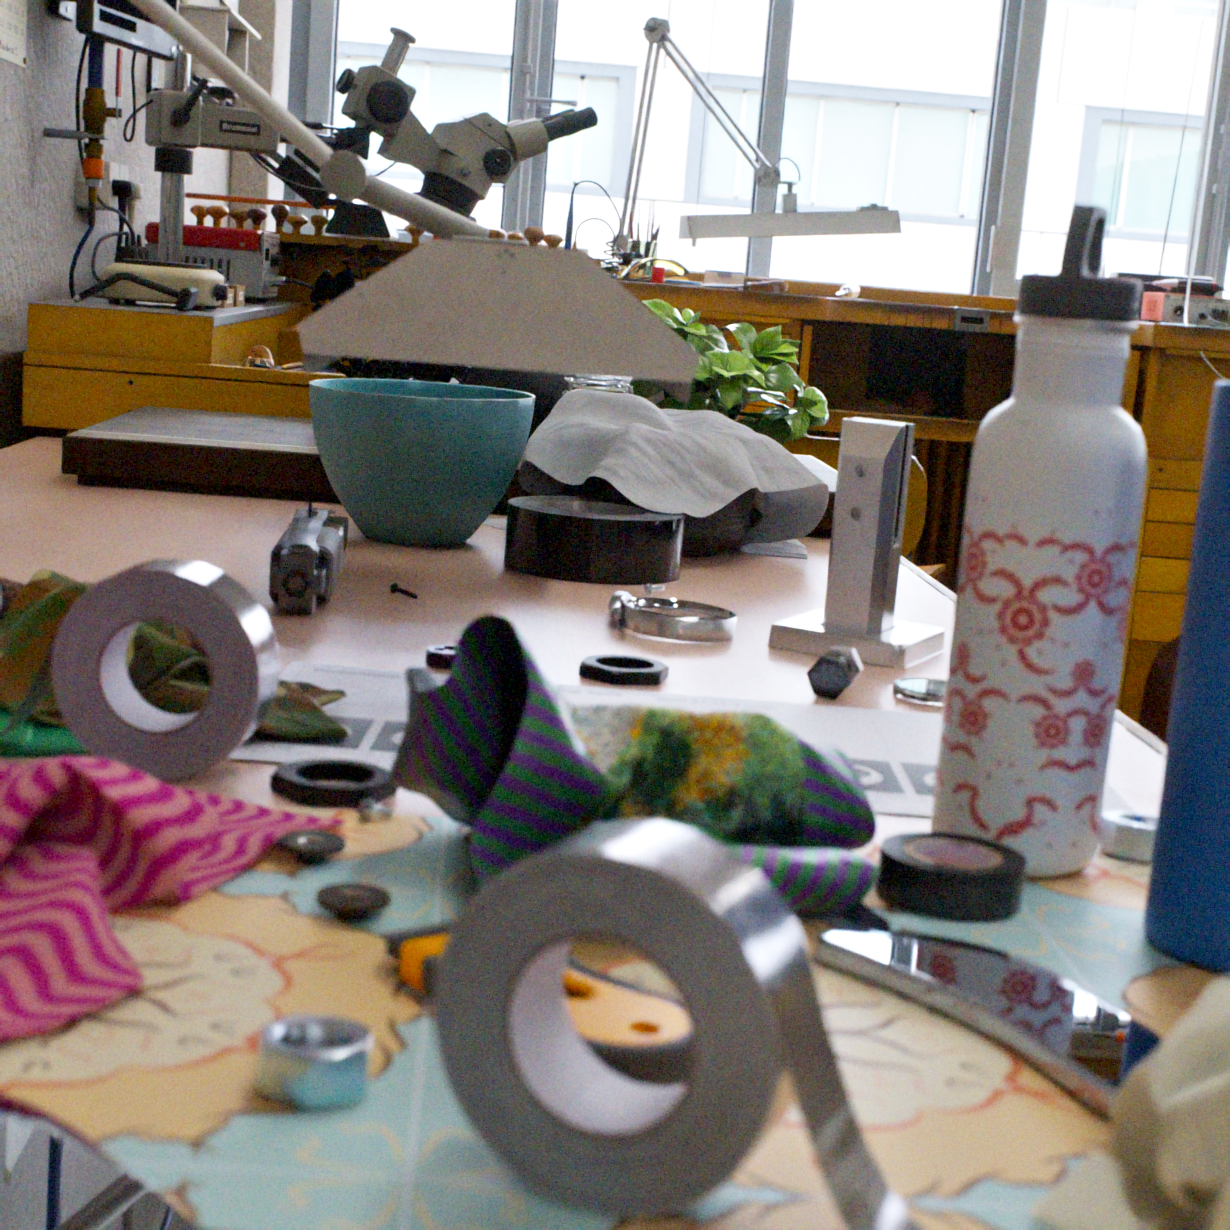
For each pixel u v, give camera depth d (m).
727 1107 0.443
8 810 0.621
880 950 0.637
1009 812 0.754
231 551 1.438
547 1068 0.473
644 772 0.735
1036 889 0.751
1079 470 0.728
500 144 2.903
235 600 0.801
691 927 0.440
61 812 0.657
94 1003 0.553
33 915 0.594
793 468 1.607
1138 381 3.812
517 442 1.530
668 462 1.536
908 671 1.180
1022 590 0.740
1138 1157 0.508
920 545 4.752
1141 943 0.696
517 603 1.311
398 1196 0.463
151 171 3.054
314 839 0.716
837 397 4.218
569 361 0.861
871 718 1.035
